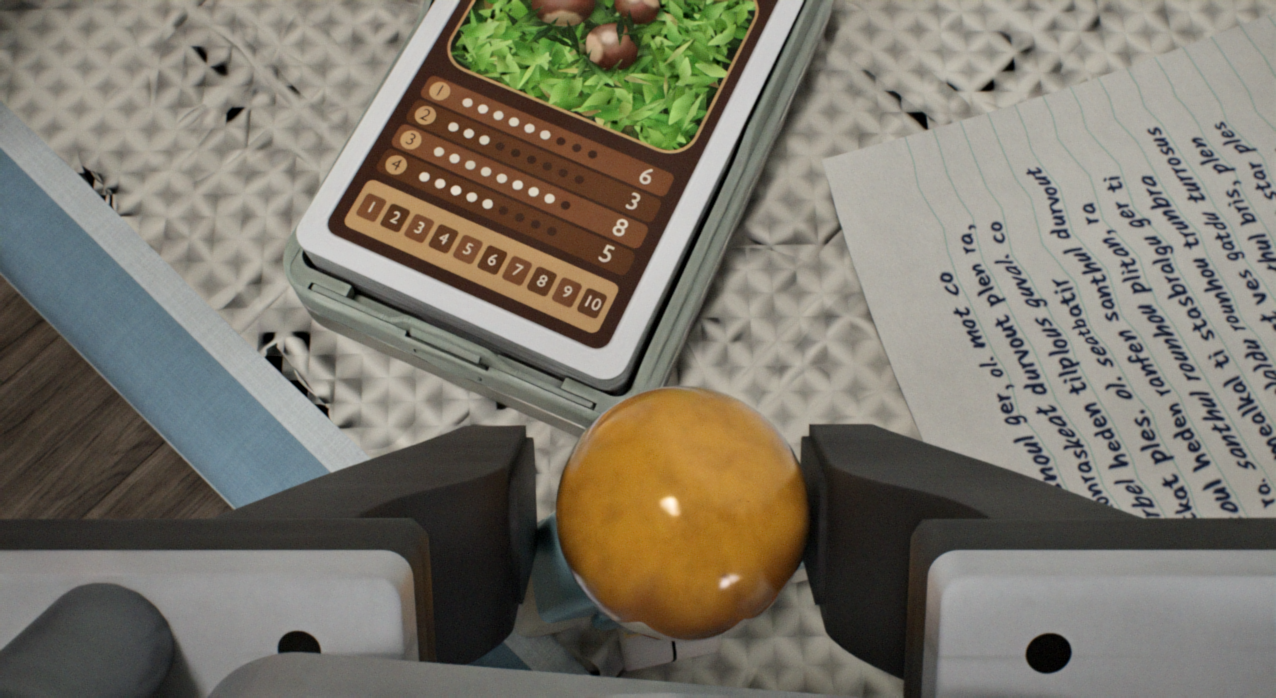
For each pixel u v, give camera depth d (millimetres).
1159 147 232
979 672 75
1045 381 215
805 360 217
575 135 204
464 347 193
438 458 136
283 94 234
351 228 197
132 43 238
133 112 232
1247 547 77
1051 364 217
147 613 76
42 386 1117
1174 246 225
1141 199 228
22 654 67
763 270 223
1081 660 75
